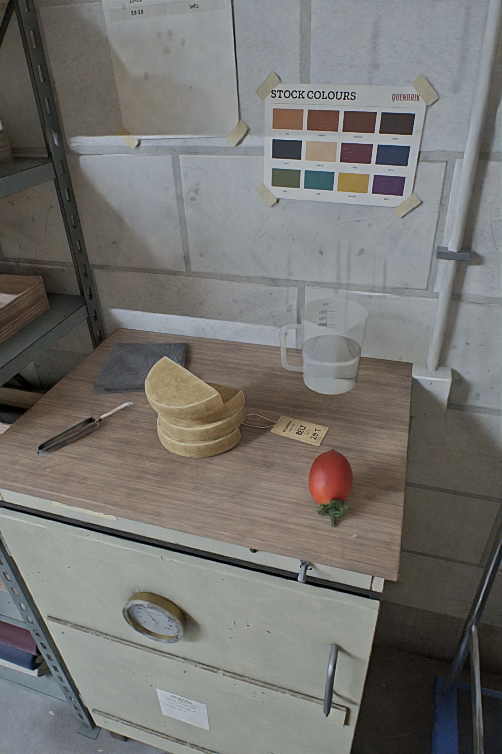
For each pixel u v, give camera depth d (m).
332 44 0.695
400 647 1.432
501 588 1.180
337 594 0.637
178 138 0.833
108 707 1.098
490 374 0.895
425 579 1.241
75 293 1.077
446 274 0.798
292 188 0.819
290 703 0.806
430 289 0.846
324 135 0.761
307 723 0.846
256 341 1.007
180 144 0.838
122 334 1.057
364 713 1.308
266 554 0.650
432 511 1.114
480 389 0.917
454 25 0.644
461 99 0.686
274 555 0.646
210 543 0.673
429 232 0.796
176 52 0.758
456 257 0.776
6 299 1.031
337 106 0.734
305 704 0.792
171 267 0.972
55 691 1.259
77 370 0.942
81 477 0.701
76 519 0.740
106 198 0.932
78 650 0.967
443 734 1.117
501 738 1.101
